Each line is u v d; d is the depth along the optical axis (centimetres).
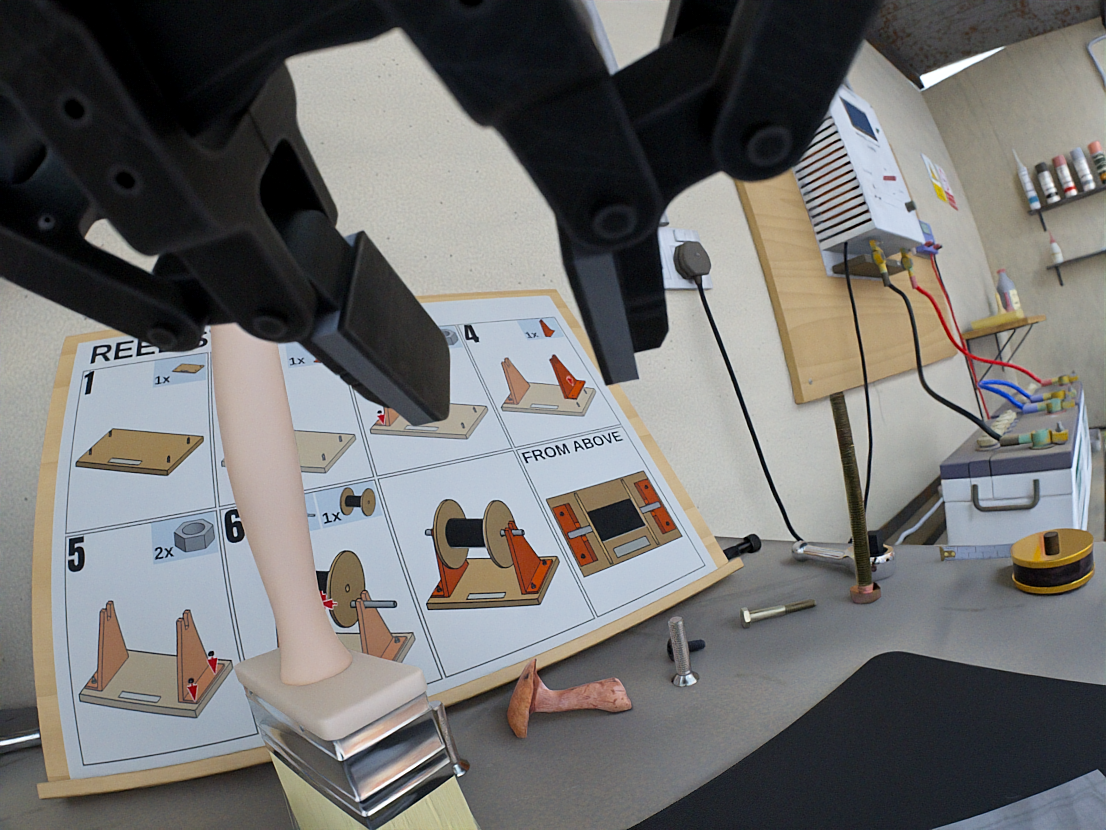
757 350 68.4
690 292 63.2
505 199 51.7
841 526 73.6
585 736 19.3
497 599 27.8
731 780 13.7
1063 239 146.2
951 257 139.7
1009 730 10.1
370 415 33.2
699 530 35.7
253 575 23.9
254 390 13.3
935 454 100.7
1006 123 155.3
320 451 30.2
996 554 21.9
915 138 150.8
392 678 11.9
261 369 13.6
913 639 18.7
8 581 24.4
